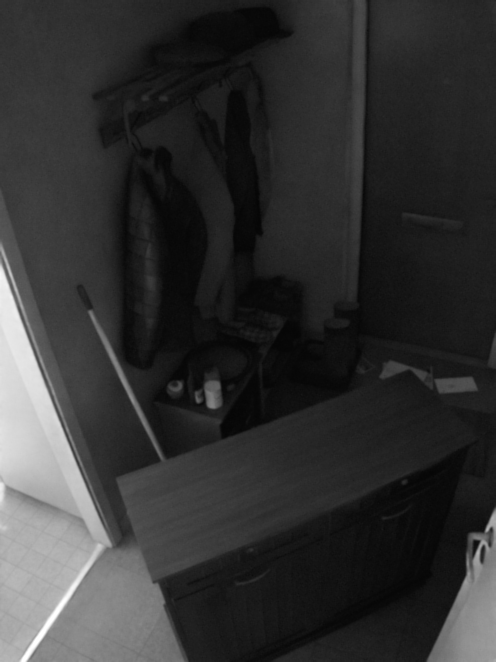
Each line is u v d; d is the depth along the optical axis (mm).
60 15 1483
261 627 1774
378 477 1514
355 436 1635
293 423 1694
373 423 1669
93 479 2137
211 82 2324
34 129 1511
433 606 2077
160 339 2198
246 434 1674
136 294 1922
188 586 1433
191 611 1517
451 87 2375
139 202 1804
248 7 2383
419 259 2962
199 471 1577
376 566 1857
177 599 1452
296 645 1973
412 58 2369
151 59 1935
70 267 1794
